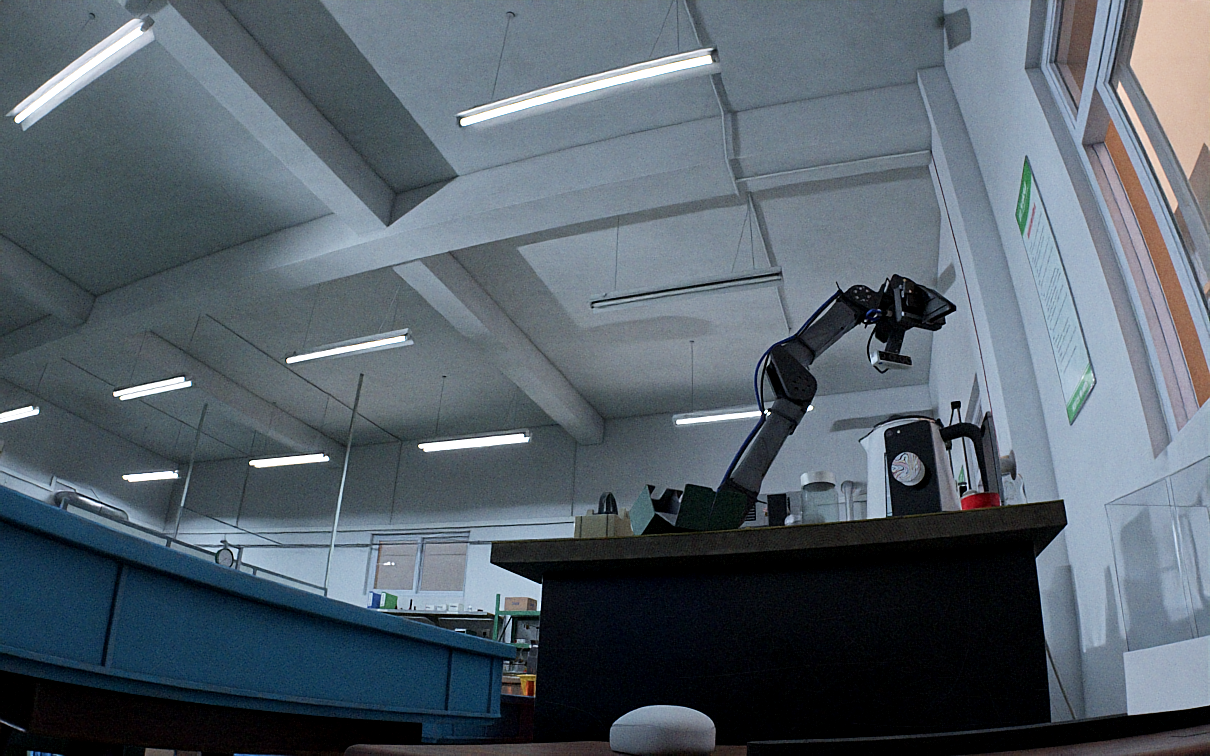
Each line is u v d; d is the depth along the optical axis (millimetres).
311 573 8911
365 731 537
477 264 5589
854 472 7114
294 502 9499
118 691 306
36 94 2789
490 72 3823
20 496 258
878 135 3648
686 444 7877
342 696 461
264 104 3612
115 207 4813
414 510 8745
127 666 308
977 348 3253
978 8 2567
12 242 5121
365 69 3774
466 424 8646
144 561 319
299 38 3535
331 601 450
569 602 1010
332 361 7204
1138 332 1709
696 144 4040
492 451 8700
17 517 255
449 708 575
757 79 3808
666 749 280
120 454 9669
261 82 3568
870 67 3652
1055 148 2037
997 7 2297
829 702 839
